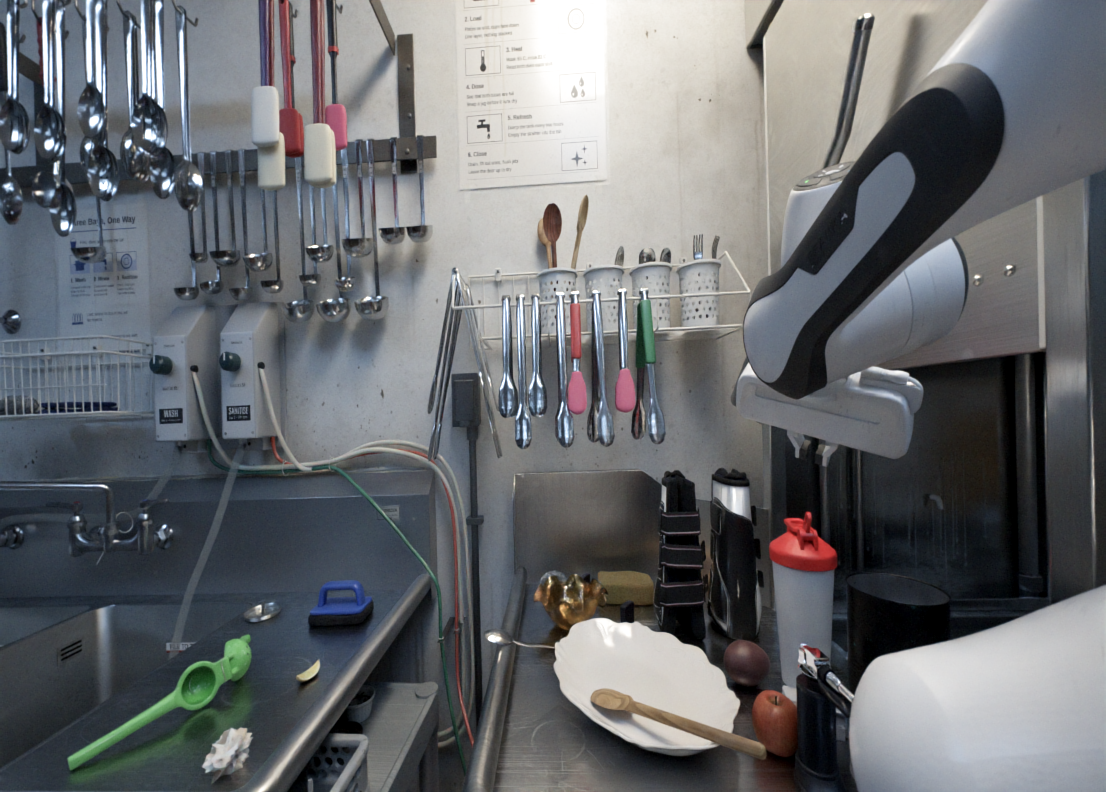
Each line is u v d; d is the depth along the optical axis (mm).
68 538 1245
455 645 1165
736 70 1209
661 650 791
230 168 1247
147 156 1050
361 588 1038
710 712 639
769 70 960
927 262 356
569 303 1017
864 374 506
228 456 1292
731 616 867
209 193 1290
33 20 1316
